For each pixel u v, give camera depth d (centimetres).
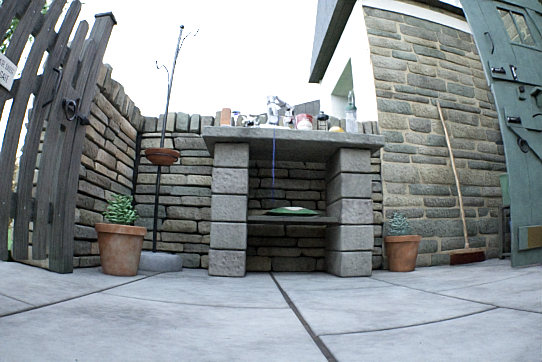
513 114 132.8
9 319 36.7
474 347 37.3
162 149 161.8
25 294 57.0
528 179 127.6
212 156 201.9
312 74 430.1
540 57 138.8
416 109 228.7
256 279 155.1
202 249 200.6
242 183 167.4
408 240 175.6
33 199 85.7
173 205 207.2
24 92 73.1
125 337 45.5
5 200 68.1
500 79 141.6
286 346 49.3
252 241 203.8
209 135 164.2
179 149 213.7
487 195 220.3
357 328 59.6
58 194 100.5
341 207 169.2
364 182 172.0
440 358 36.3
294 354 45.1
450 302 75.0
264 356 44.0
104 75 144.0
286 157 201.0
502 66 141.0
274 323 65.9
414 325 59.1
